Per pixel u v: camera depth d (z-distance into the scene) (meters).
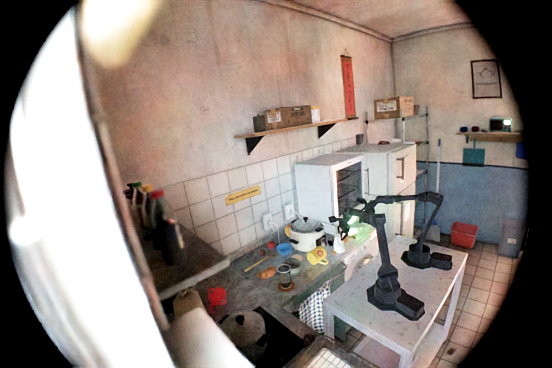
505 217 2.347
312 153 2.067
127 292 0.201
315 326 1.321
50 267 0.160
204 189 1.447
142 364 0.214
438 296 1.065
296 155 1.939
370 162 1.946
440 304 1.015
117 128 1.110
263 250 1.634
